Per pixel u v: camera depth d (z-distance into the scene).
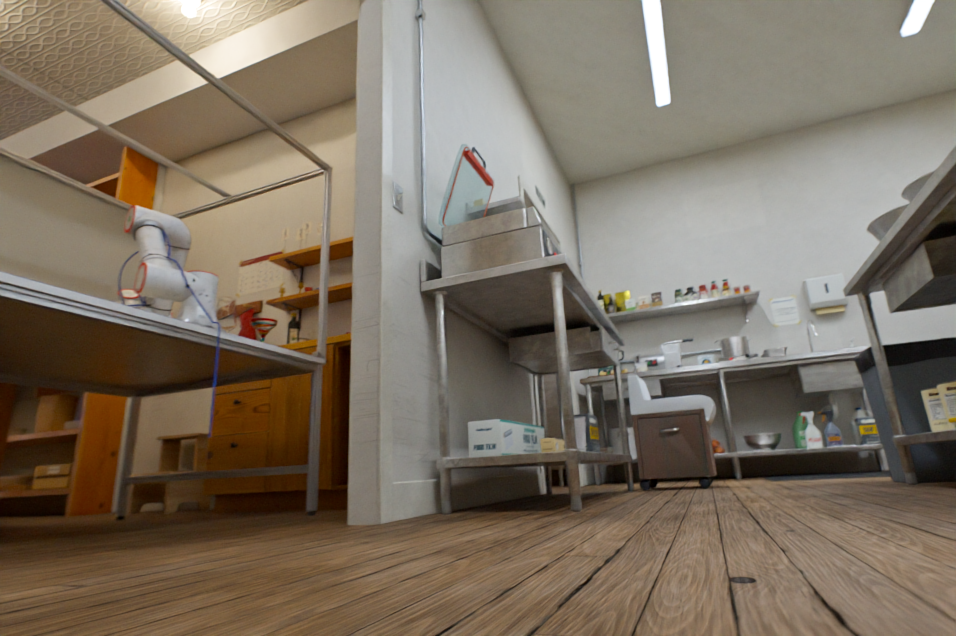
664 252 5.390
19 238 2.524
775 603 0.507
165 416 3.919
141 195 4.384
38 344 1.924
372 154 2.022
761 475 4.597
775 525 1.104
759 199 5.157
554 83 4.399
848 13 3.863
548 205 4.746
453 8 3.086
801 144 5.129
